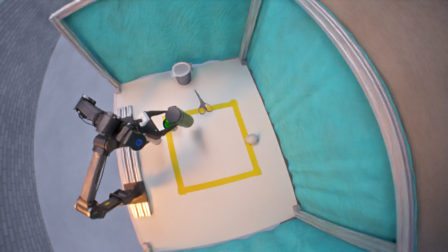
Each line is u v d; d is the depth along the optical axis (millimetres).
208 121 980
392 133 232
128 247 1357
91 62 675
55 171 1518
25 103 1442
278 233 719
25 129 1402
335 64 400
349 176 445
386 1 181
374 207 321
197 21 732
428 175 183
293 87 680
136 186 790
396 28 198
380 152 312
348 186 448
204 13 696
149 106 985
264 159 930
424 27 124
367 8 249
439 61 121
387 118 241
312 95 568
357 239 328
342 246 381
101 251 1263
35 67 1668
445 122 136
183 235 760
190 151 917
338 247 387
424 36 134
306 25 455
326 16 318
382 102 247
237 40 972
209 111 986
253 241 706
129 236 1412
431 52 133
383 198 290
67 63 2105
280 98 821
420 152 215
